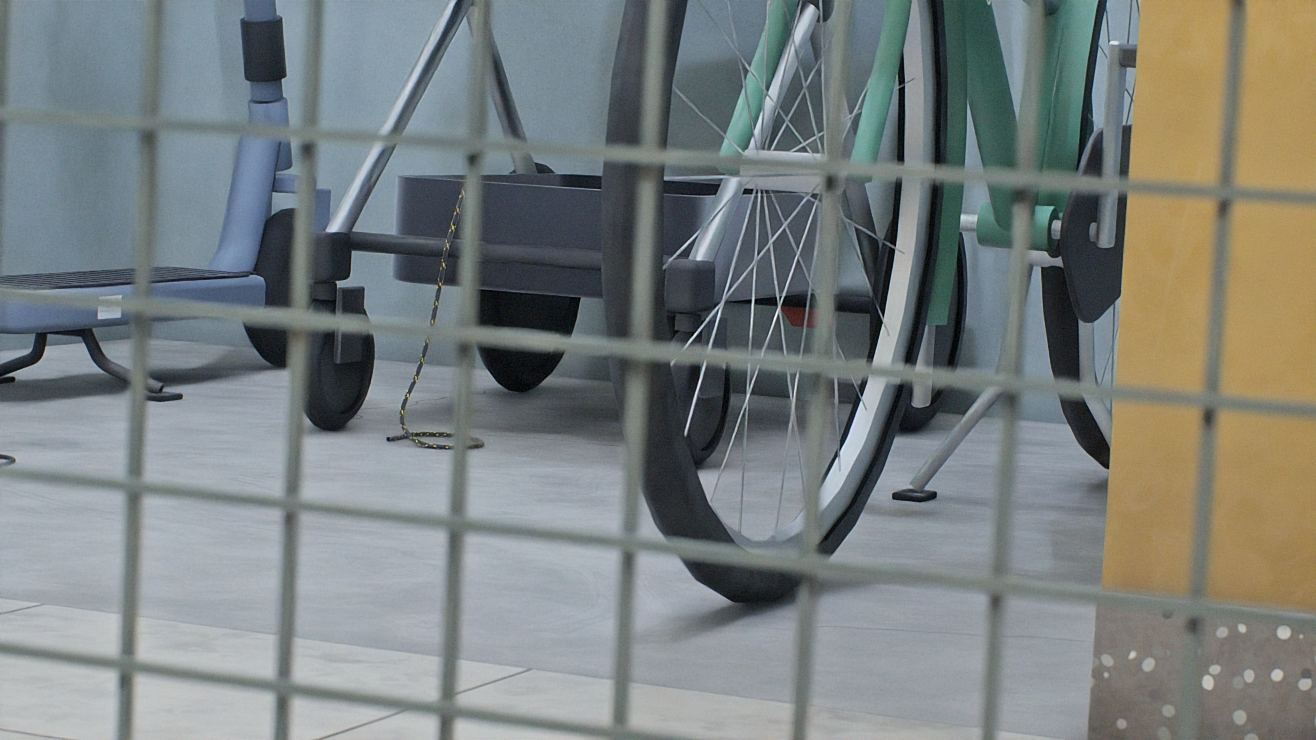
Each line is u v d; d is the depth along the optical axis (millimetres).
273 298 4342
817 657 2383
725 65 4393
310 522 2940
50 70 4496
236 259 4261
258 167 4294
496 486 3272
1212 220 2069
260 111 4314
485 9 855
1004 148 3084
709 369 3473
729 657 2362
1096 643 2100
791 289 3845
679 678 2268
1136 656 2090
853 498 2810
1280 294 2054
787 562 827
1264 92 2051
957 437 3338
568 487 3296
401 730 2036
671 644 2404
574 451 3618
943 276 2929
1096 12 3310
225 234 4281
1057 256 3305
